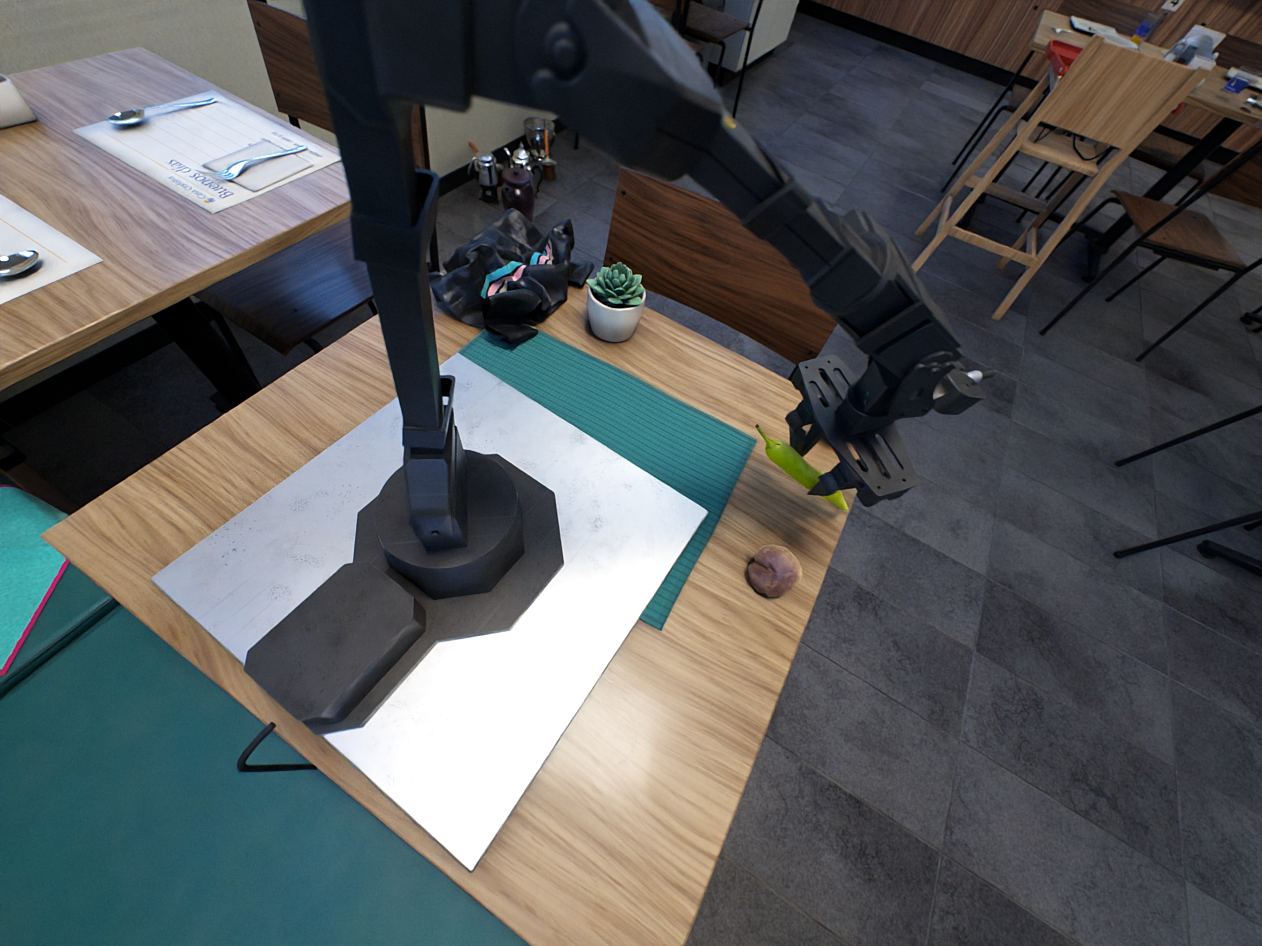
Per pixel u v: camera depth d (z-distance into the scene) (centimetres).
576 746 42.0
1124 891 106.7
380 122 15.3
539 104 13.9
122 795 57.3
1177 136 377.1
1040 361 207.0
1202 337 235.8
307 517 47.9
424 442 30.3
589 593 47.7
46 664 63.4
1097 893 105.8
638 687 45.2
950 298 223.4
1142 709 129.8
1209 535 166.8
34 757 58.1
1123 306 241.1
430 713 40.4
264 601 43.2
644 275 93.5
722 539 54.8
